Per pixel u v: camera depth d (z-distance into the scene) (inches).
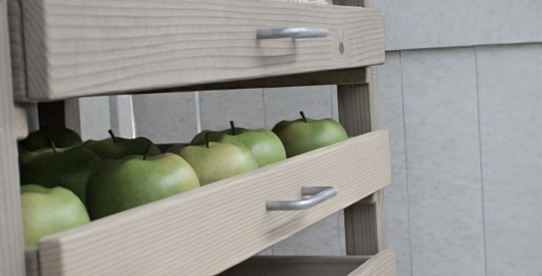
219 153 37.91
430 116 61.80
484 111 60.60
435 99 61.61
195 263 31.10
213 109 66.96
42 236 26.34
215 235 32.47
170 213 29.71
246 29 35.31
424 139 62.03
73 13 25.33
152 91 54.96
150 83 28.86
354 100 52.32
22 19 24.53
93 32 26.16
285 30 35.80
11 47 24.57
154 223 28.81
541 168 59.65
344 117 52.53
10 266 24.09
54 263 24.64
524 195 60.12
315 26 41.94
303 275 53.04
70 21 25.19
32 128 58.61
